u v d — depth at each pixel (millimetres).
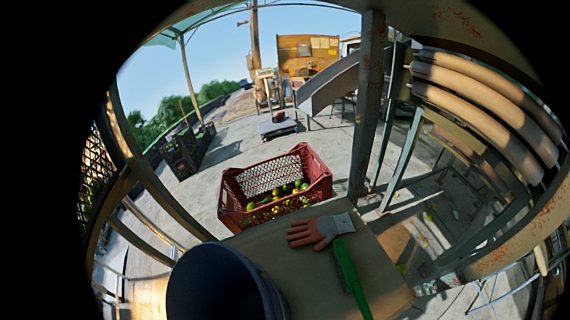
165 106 4489
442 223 891
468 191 1122
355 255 441
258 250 447
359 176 481
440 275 250
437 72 175
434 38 104
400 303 338
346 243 467
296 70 1351
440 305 548
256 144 1612
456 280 193
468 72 115
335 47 1980
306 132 1753
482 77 89
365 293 367
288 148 1488
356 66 264
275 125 1679
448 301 550
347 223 498
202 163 1476
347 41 2793
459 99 189
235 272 305
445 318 489
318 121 2014
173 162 1042
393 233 861
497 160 201
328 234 465
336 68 358
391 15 82
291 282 389
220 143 1807
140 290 371
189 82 1233
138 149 113
